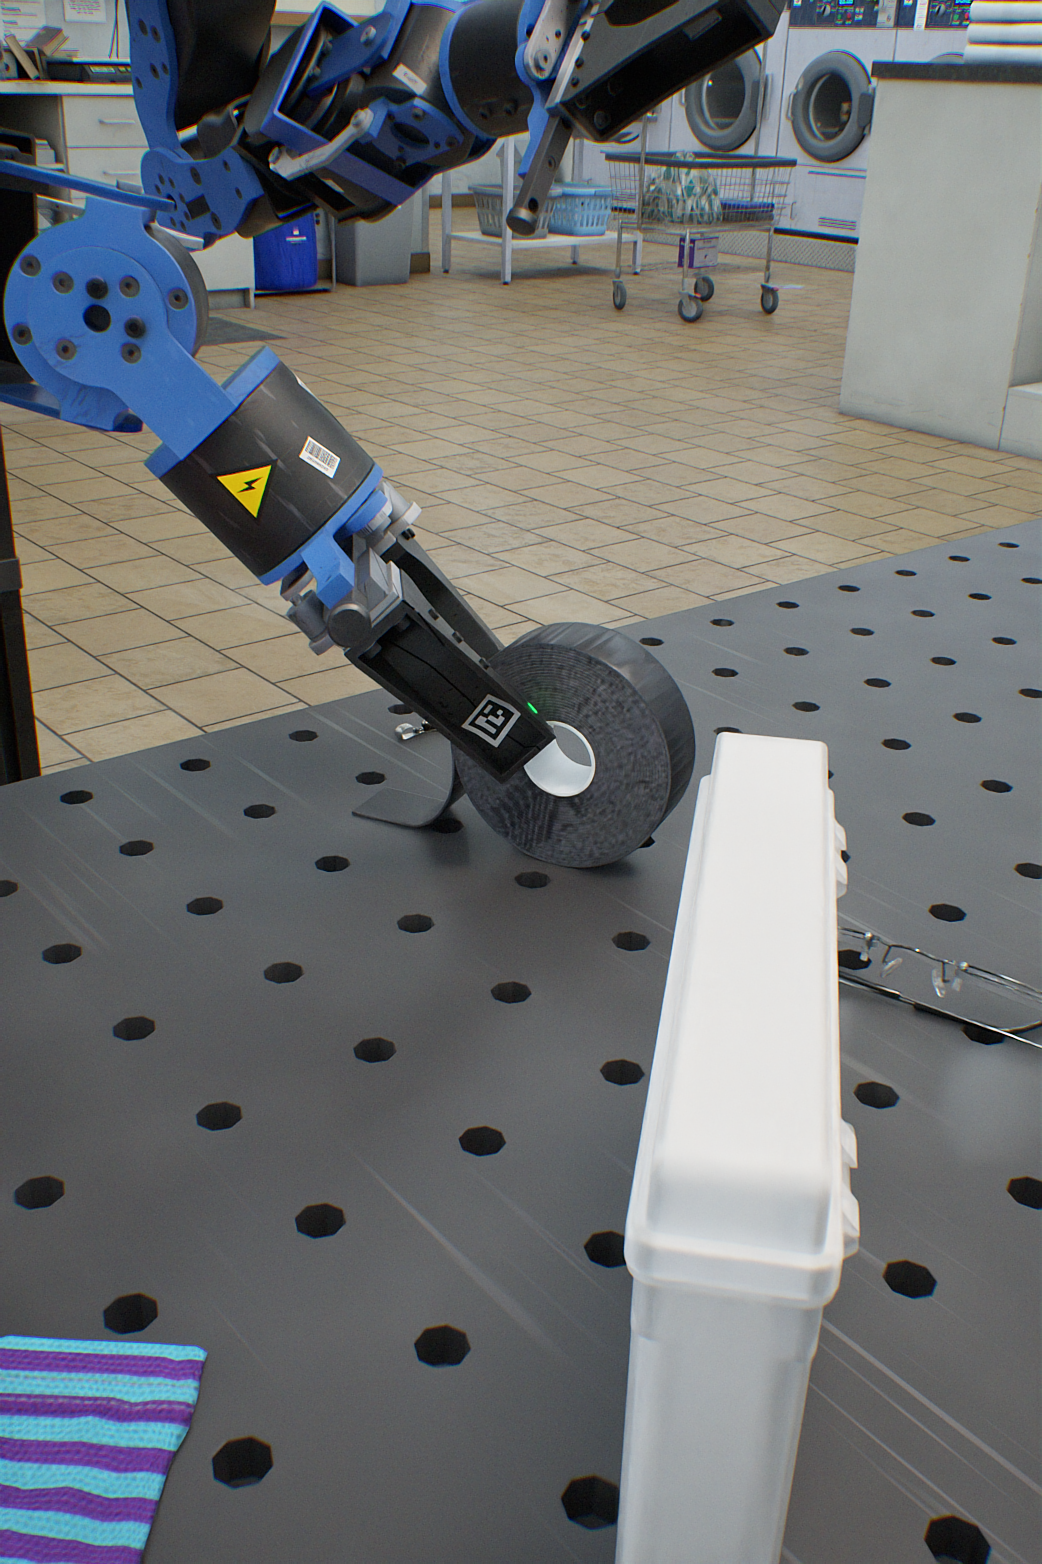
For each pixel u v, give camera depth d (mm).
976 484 4247
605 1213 380
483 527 3702
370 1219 376
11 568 782
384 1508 301
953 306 4640
